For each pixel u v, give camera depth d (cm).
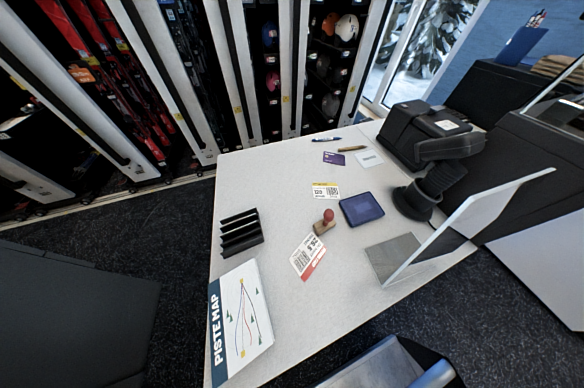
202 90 121.2
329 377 63.3
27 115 103.5
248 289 24.6
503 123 24.5
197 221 122.5
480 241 30.1
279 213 35.6
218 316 22.4
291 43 105.9
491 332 80.8
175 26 93.9
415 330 81.9
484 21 76.7
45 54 71.7
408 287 26.4
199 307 87.7
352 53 132.8
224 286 24.8
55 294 48.2
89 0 102.6
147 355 74.9
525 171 23.2
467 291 93.1
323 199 38.3
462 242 23.6
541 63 46.5
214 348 20.2
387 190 40.3
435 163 30.0
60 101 81.0
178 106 102.9
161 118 163.5
